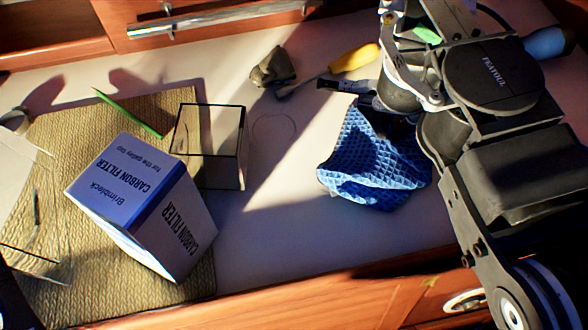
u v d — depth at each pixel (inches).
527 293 8.64
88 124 23.99
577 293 8.54
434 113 12.05
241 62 26.29
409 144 20.99
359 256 19.09
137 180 14.49
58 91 25.80
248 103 24.43
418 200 20.45
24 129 23.82
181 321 17.29
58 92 25.75
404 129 19.25
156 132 23.05
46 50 25.88
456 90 10.49
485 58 10.95
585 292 8.54
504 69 10.78
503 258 9.44
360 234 19.66
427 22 12.56
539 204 9.57
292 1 24.90
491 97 10.36
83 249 19.82
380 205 20.02
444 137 12.06
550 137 10.12
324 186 20.71
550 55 23.91
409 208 20.25
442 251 17.59
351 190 20.25
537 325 8.52
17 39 27.96
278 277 18.77
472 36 11.56
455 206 10.90
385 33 12.28
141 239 14.42
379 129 19.77
